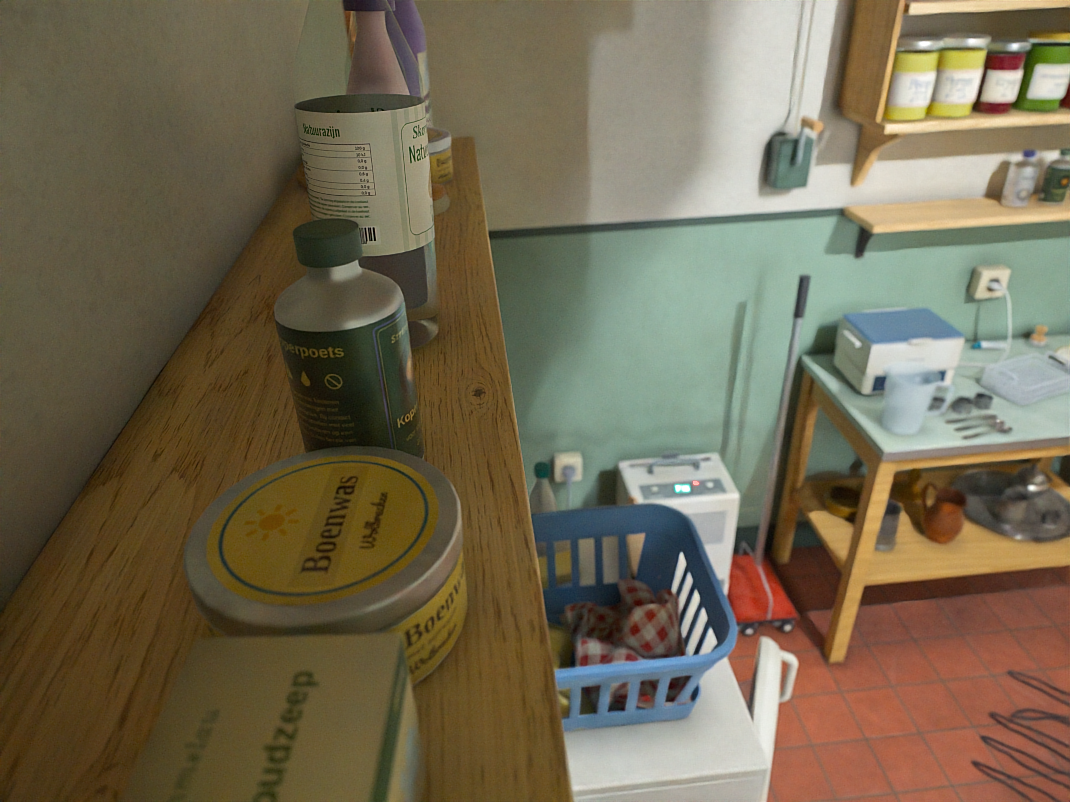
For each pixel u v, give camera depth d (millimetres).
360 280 353
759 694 1358
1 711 287
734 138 1881
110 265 461
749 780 1063
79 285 422
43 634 320
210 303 619
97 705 288
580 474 2336
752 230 2013
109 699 290
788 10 1740
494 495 389
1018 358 2050
